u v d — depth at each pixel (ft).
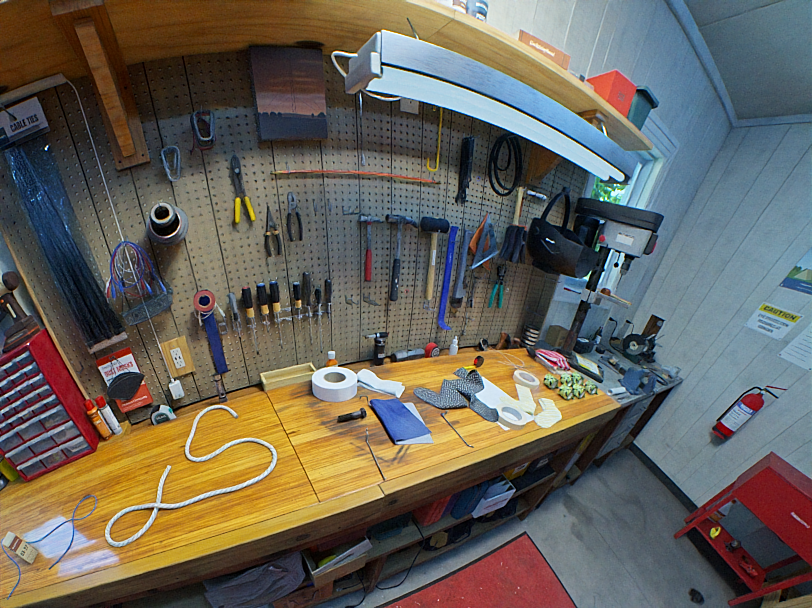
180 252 2.163
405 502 2.446
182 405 3.597
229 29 0.638
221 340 3.042
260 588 2.963
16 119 0.705
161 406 3.189
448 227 2.320
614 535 4.402
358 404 3.002
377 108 1.341
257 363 3.412
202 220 1.984
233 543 2.094
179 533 2.193
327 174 1.867
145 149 1.272
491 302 3.355
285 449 2.660
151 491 2.514
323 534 2.361
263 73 0.976
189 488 2.482
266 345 3.263
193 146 1.375
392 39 0.562
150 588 2.201
